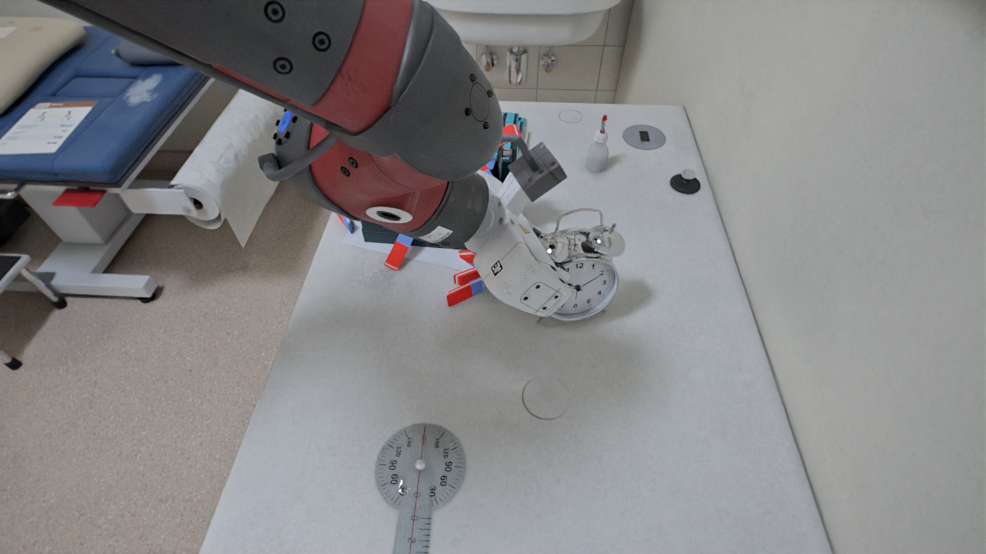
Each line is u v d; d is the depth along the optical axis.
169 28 0.196
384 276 0.706
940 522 0.364
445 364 0.614
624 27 1.544
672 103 1.058
